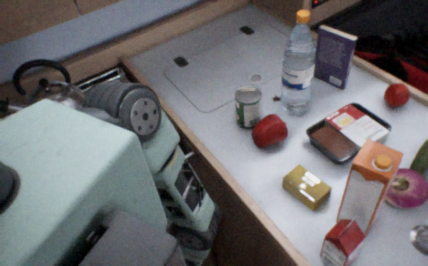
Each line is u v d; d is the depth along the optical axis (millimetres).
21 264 350
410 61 1142
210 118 1131
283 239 823
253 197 927
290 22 1406
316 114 1097
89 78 1469
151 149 598
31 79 1244
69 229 391
